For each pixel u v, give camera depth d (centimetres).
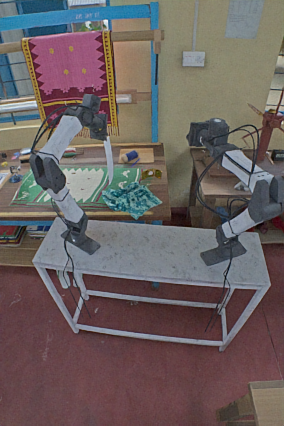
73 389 132.2
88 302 176.5
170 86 160.6
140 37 115.0
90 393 130.5
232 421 101.8
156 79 148.2
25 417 120.9
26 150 183.1
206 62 148.1
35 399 127.8
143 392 130.2
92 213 127.6
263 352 141.9
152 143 183.1
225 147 79.7
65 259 102.3
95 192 139.4
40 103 139.7
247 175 70.7
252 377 131.6
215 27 133.5
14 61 290.7
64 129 77.8
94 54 120.7
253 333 151.8
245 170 68.8
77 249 106.2
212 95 162.9
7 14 267.7
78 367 142.0
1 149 198.5
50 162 72.7
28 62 123.6
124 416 121.1
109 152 113.9
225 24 132.0
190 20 131.9
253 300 98.3
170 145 192.1
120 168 159.3
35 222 138.7
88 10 127.1
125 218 126.0
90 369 141.1
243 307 166.6
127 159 159.3
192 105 169.0
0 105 166.2
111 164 119.8
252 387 73.0
